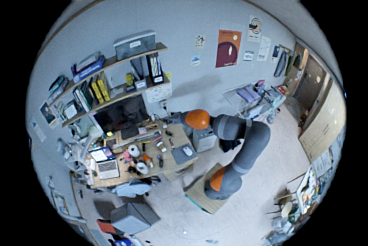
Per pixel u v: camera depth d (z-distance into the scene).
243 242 0.768
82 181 1.410
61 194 0.598
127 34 0.704
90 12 0.331
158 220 1.138
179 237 1.038
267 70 1.879
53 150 0.842
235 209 1.342
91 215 0.934
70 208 0.583
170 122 0.906
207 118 0.733
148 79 1.030
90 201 1.173
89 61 0.561
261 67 1.730
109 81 0.920
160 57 1.005
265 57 1.575
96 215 0.995
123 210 0.790
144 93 1.210
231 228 1.090
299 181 1.312
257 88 1.857
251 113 1.445
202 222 1.244
